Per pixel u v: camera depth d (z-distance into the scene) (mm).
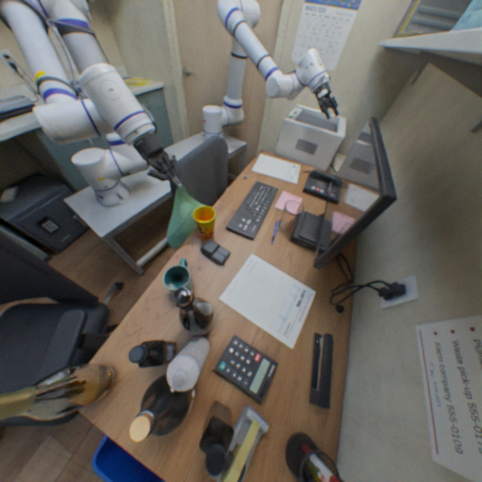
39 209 1094
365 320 499
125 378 415
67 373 299
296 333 519
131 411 380
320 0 804
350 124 1158
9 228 1255
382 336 412
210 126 1331
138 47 1343
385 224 605
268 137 1491
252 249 688
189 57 1326
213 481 327
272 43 1067
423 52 333
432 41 238
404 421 279
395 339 374
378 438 306
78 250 1382
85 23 567
